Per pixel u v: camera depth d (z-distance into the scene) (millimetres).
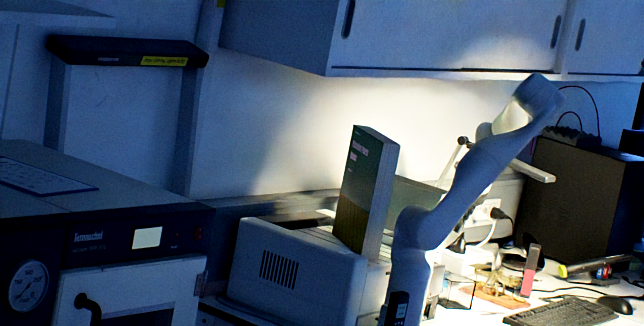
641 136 5207
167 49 3457
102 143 3460
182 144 3581
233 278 3768
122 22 3413
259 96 3883
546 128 4960
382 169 3662
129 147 3537
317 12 3503
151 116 3571
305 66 3526
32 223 2489
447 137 4692
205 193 3806
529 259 4370
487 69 4139
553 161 4930
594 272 4849
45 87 3274
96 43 3293
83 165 2994
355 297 3601
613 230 4825
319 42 3502
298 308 3659
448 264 4509
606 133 5611
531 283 4377
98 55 3256
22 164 2875
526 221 4993
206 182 3798
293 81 3983
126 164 3543
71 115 3358
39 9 2832
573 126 5376
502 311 4195
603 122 5566
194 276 2851
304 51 3527
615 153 4901
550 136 4944
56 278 2553
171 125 3637
